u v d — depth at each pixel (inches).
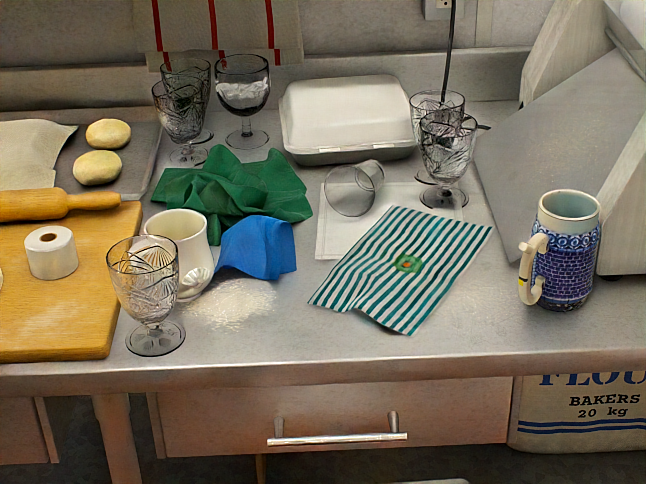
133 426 82.95
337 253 54.86
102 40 69.10
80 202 56.66
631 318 49.06
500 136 62.97
